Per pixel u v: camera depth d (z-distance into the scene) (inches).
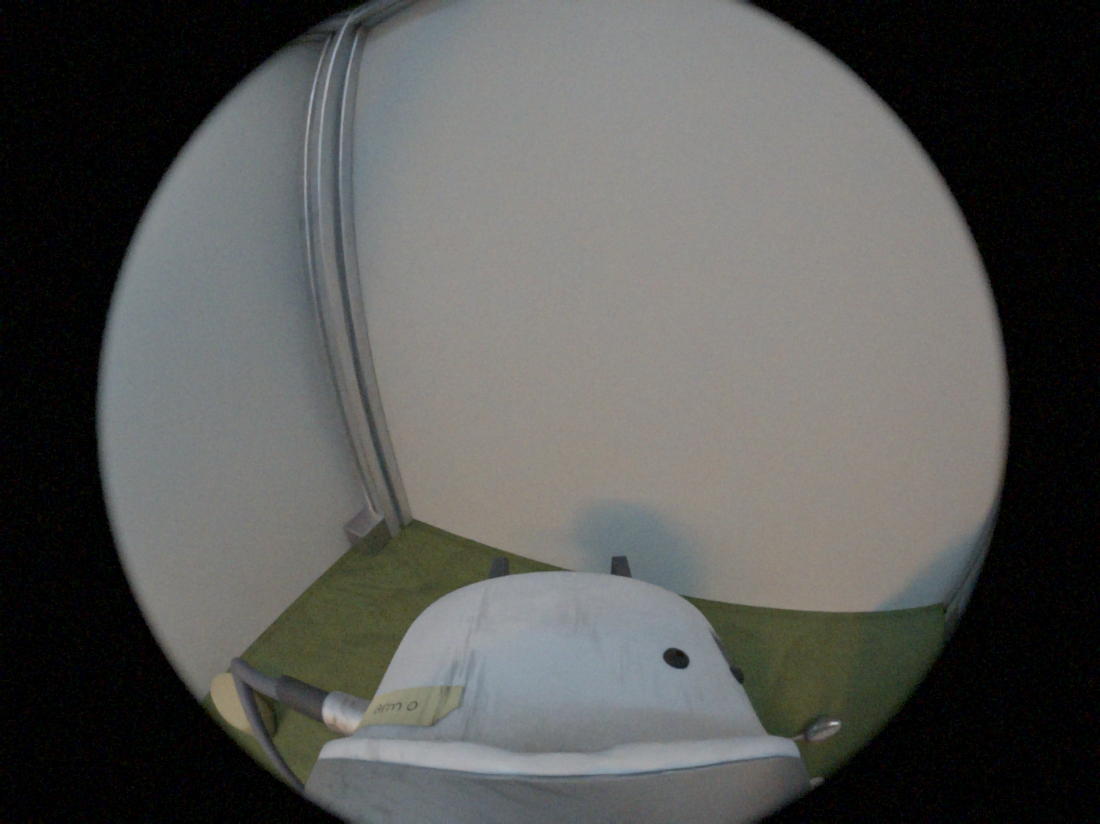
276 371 10.65
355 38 6.46
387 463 14.91
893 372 6.64
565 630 2.11
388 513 15.20
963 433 5.72
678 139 6.62
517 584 2.70
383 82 7.98
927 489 7.01
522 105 7.40
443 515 15.79
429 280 10.85
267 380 10.33
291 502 11.75
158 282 5.19
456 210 9.48
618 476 11.30
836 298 6.73
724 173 6.62
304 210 9.64
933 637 5.91
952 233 3.77
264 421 10.40
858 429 7.67
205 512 7.99
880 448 7.51
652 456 10.55
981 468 5.34
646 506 11.39
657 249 8.08
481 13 5.86
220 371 8.42
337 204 10.17
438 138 8.57
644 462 10.74
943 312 5.13
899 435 7.09
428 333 11.75
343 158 9.42
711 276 7.86
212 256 7.08
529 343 10.51
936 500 6.88
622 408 10.27
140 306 4.65
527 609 2.34
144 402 5.50
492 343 10.98
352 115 8.85
